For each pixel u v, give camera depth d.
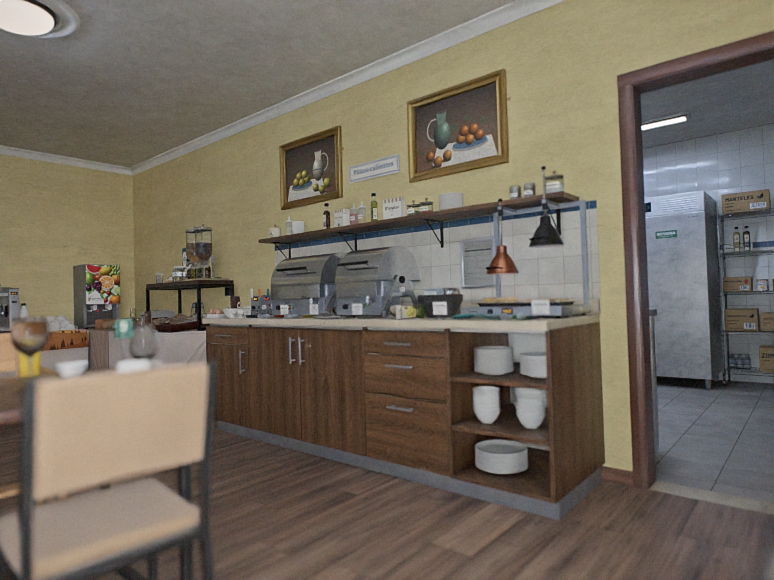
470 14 3.078
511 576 1.798
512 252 3.027
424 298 2.802
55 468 1.053
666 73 2.493
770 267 5.282
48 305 5.618
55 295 5.673
